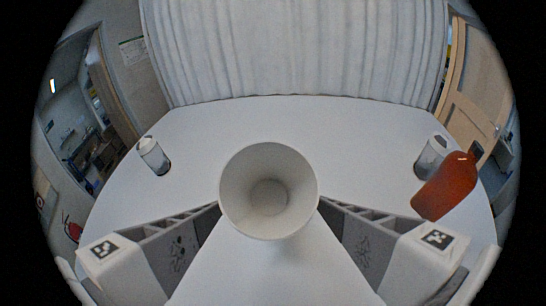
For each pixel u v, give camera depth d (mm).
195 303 140
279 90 714
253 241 240
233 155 114
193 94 772
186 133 553
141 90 993
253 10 423
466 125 578
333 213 79
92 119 2233
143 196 325
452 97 719
